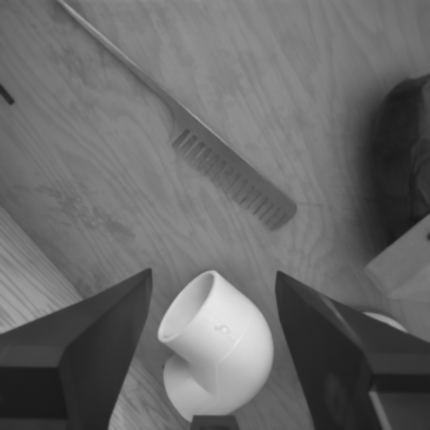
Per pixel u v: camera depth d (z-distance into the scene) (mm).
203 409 328
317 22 254
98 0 263
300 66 267
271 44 263
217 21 261
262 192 308
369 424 90
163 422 398
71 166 320
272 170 302
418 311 344
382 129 243
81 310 116
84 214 339
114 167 316
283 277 157
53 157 318
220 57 270
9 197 339
